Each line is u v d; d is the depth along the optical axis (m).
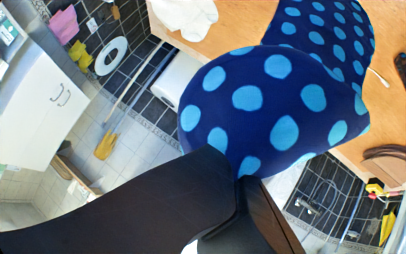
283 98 0.061
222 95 0.067
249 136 0.058
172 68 1.413
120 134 1.596
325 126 0.060
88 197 1.330
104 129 1.596
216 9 0.520
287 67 0.064
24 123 0.766
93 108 1.634
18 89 0.639
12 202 1.068
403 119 0.369
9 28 0.521
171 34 0.762
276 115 0.059
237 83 0.066
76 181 1.357
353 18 0.099
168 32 0.760
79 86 1.398
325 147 0.062
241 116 0.060
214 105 0.068
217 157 0.057
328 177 1.619
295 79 0.062
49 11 0.754
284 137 0.058
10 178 1.006
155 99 1.693
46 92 0.835
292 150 0.059
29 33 0.715
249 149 0.056
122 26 1.437
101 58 1.395
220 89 0.068
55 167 1.317
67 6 0.849
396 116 0.385
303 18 0.095
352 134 0.064
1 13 0.424
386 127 0.443
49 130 0.993
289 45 0.087
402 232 0.626
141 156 1.564
